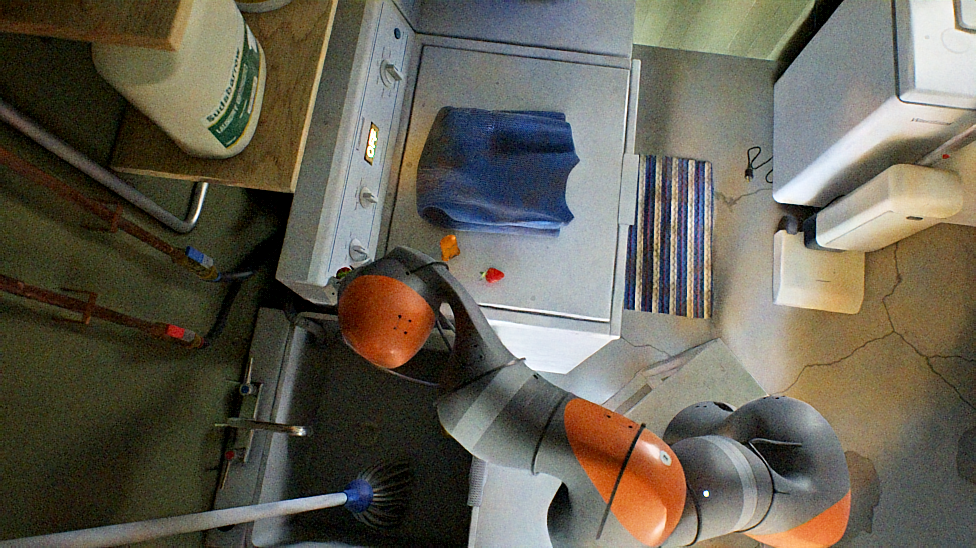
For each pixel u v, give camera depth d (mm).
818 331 2283
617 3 1560
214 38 712
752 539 1358
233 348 1317
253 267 1208
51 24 519
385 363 825
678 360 1694
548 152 1434
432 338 1488
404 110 1475
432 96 1481
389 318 806
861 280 2255
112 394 918
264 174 840
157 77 658
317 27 900
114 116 845
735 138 2480
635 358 2248
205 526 907
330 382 1680
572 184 1428
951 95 1590
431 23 1538
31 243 727
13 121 658
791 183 2230
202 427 1219
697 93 2530
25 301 729
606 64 1515
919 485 2148
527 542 2084
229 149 823
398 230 1394
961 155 1867
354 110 1294
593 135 1461
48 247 755
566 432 758
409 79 1497
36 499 788
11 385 724
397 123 1459
